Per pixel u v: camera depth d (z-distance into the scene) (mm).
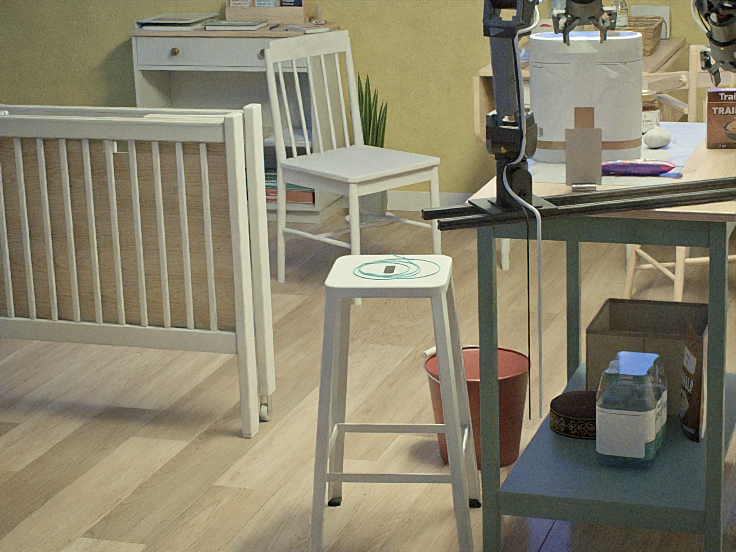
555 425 4021
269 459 4584
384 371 5259
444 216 3391
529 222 3521
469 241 6774
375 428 4192
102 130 4637
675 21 6771
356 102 6351
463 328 5659
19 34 7703
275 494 4348
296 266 6498
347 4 7180
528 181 3322
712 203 3439
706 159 3852
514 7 3264
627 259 6185
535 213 3282
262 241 4733
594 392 4061
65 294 4840
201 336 4707
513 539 4033
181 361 5426
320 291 6154
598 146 3570
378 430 4193
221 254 4652
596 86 3799
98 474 4522
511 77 3279
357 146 6363
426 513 4198
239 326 4657
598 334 4122
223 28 7056
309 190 7156
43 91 7740
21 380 5299
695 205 3427
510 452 4470
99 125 4636
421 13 7089
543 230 3516
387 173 5935
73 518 4246
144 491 4399
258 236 4719
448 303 4064
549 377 5151
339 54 7249
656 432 3810
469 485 4231
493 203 3374
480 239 3558
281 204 6191
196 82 7459
